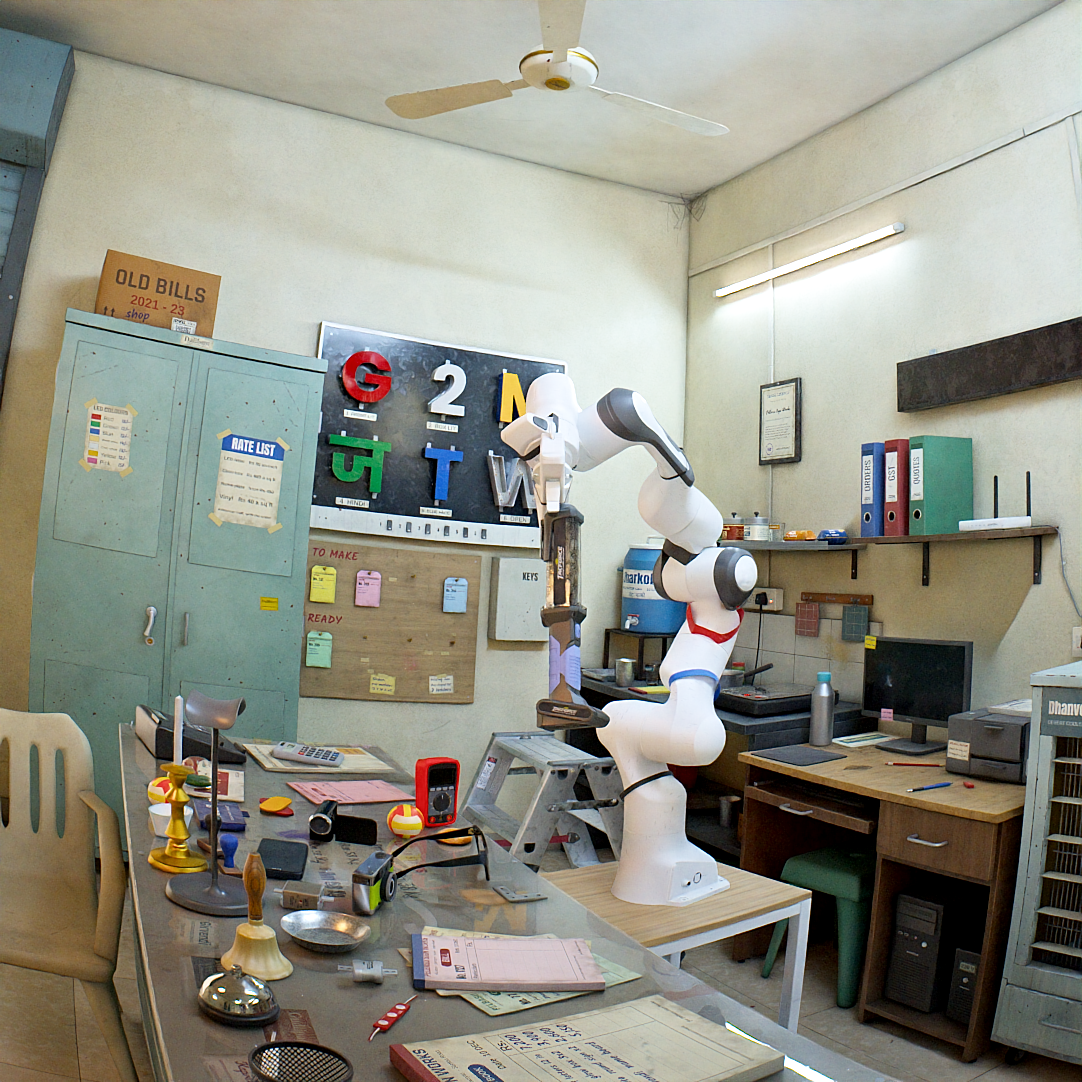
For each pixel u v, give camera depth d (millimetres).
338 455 3433
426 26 3257
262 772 1563
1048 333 2590
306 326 3621
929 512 2595
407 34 3313
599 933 971
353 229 3848
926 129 3349
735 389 4009
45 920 1195
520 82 2787
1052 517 2450
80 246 3269
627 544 3957
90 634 2426
